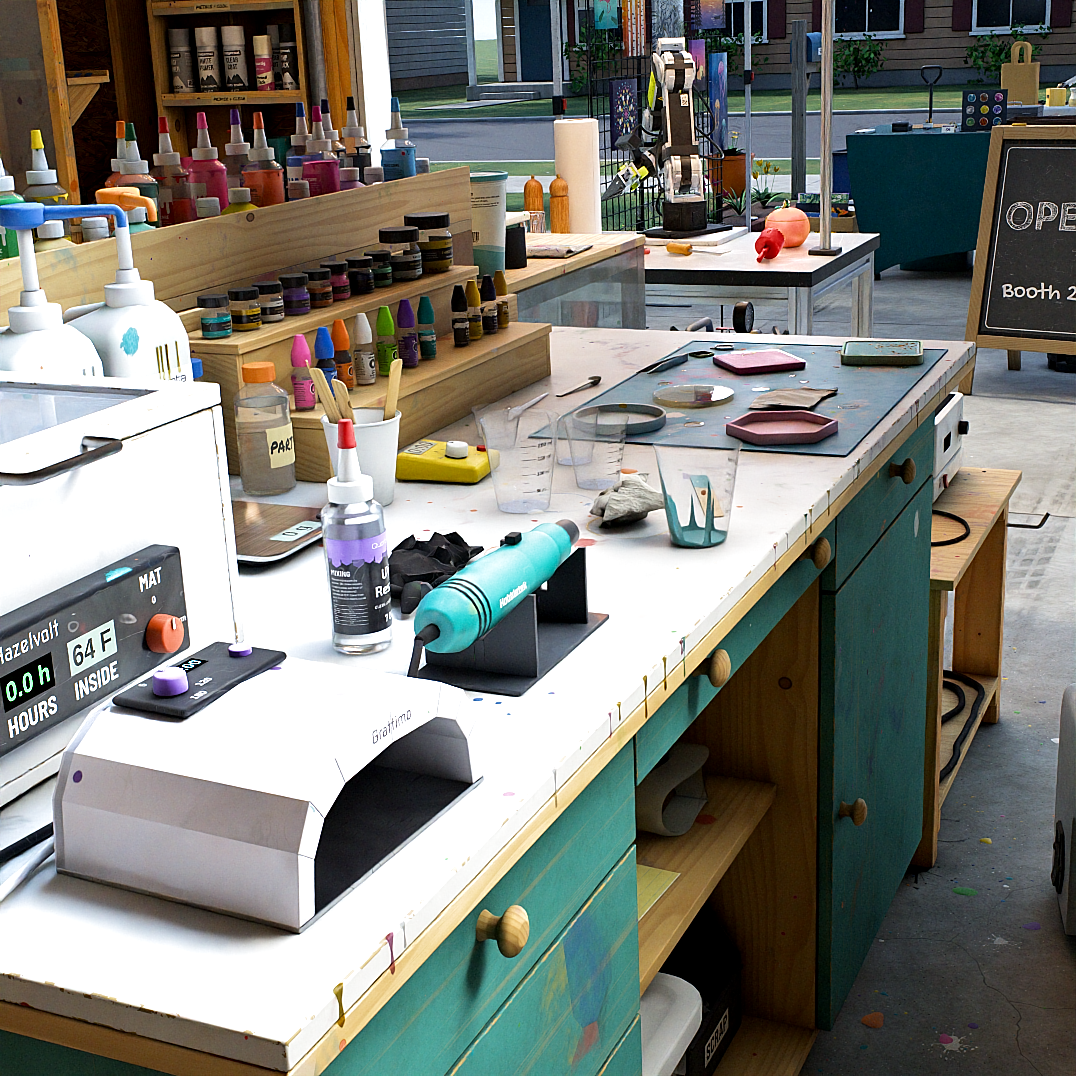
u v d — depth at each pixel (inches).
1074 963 94.23
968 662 125.58
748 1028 82.58
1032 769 118.39
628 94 300.05
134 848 35.82
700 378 85.09
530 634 46.28
